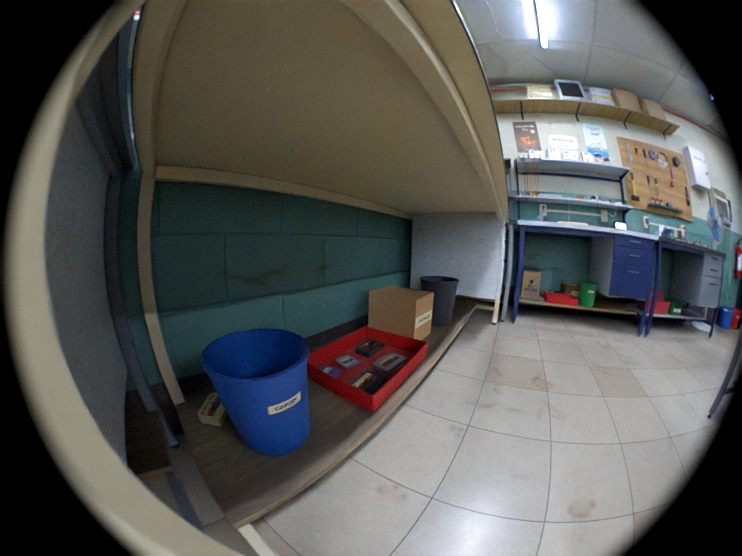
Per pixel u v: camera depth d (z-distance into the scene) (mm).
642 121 610
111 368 147
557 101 1172
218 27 64
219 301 511
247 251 578
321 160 457
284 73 160
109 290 210
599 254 1179
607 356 711
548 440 386
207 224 463
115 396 123
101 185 144
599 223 1323
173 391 327
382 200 944
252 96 188
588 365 702
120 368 188
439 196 804
